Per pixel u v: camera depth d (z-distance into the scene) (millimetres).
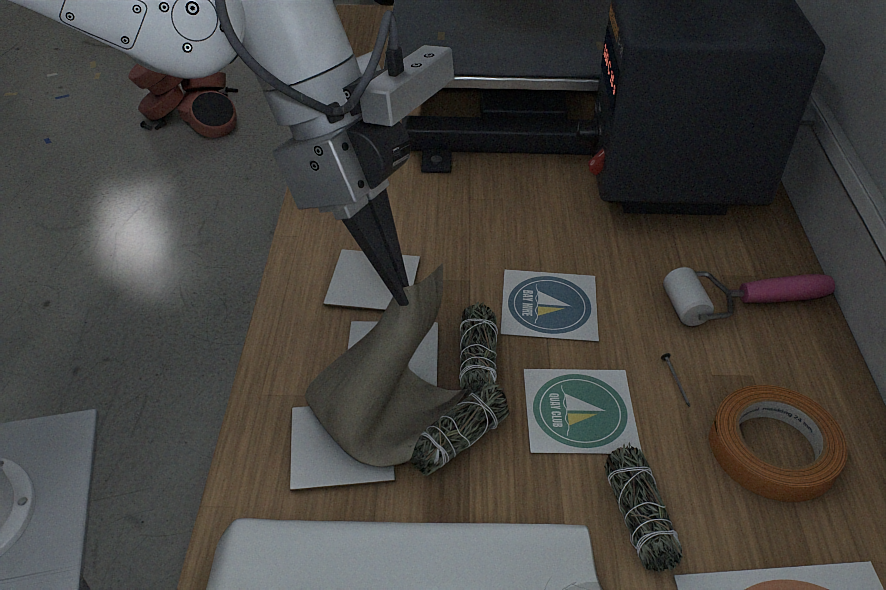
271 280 962
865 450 795
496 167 1133
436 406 817
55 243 2248
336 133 622
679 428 812
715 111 918
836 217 961
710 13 916
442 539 674
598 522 735
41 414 1824
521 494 755
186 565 701
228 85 2874
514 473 772
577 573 673
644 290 956
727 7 928
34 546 746
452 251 1003
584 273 976
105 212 2349
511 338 898
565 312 927
